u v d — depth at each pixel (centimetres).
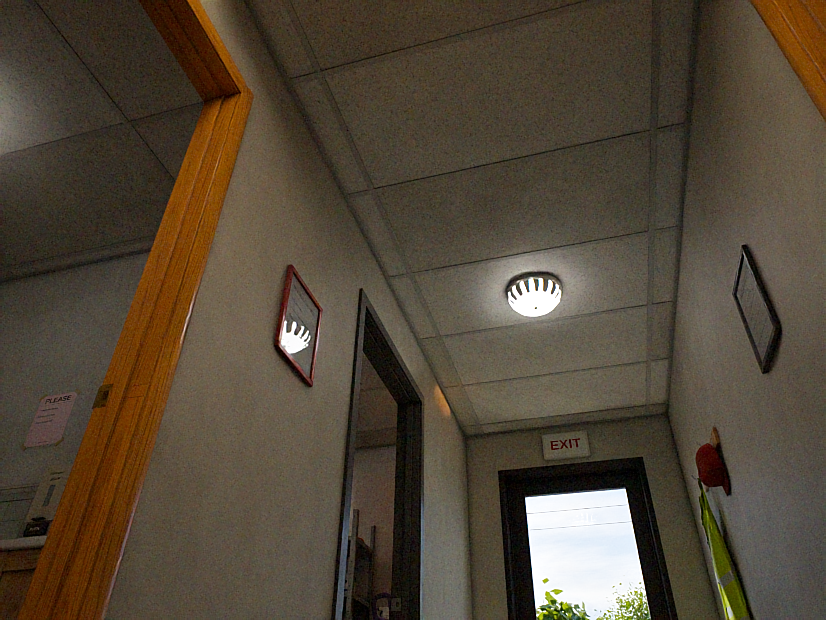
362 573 445.1
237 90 197.4
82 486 121.2
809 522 186.0
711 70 210.6
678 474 424.3
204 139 184.9
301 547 191.0
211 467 152.0
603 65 231.1
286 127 232.0
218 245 171.6
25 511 239.9
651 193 280.8
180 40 182.7
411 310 354.6
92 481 121.4
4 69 235.5
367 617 426.1
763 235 185.6
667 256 315.2
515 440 471.8
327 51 227.9
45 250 317.4
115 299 301.9
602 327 365.5
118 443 126.5
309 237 236.9
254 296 187.1
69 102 246.8
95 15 218.2
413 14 216.4
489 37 222.9
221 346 165.0
